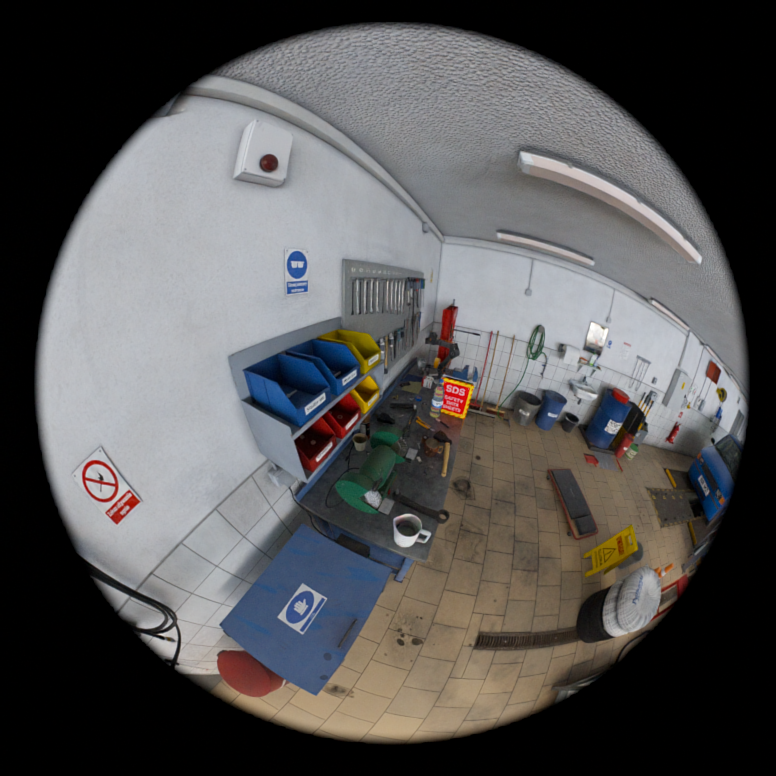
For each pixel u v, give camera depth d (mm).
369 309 1201
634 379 2043
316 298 795
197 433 425
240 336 520
